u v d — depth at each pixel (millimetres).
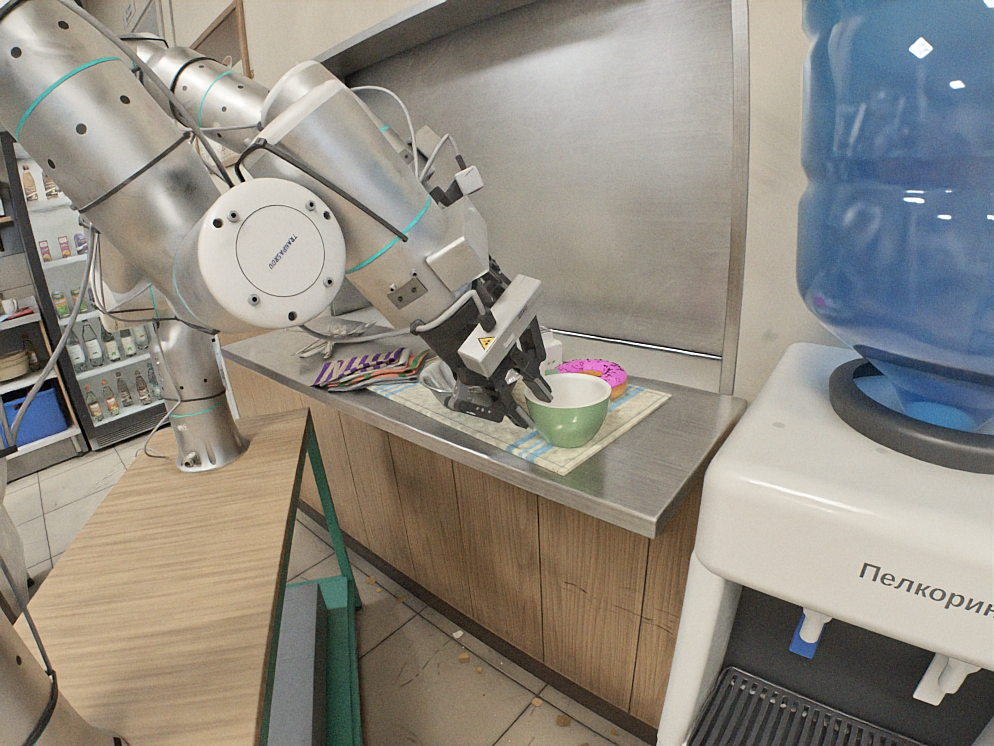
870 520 247
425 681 1170
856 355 464
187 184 345
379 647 1279
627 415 593
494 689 1138
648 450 520
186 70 569
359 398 716
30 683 291
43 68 256
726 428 552
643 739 968
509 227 958
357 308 1292
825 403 370
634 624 879
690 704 390
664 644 843
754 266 560
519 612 1118
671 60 655
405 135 1064
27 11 241
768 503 287
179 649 507
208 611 568
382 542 1490
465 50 883
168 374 837
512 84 844
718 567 324
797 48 447
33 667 304
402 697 1126
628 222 792
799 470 288
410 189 361
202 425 899
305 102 299
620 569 858
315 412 1506
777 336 568
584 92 762
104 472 2268
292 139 303
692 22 616
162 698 442
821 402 373
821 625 328
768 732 387
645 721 948
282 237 297
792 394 392
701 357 779
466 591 1247
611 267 841
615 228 811
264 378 1725
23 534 1752
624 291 839
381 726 1050
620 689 968
